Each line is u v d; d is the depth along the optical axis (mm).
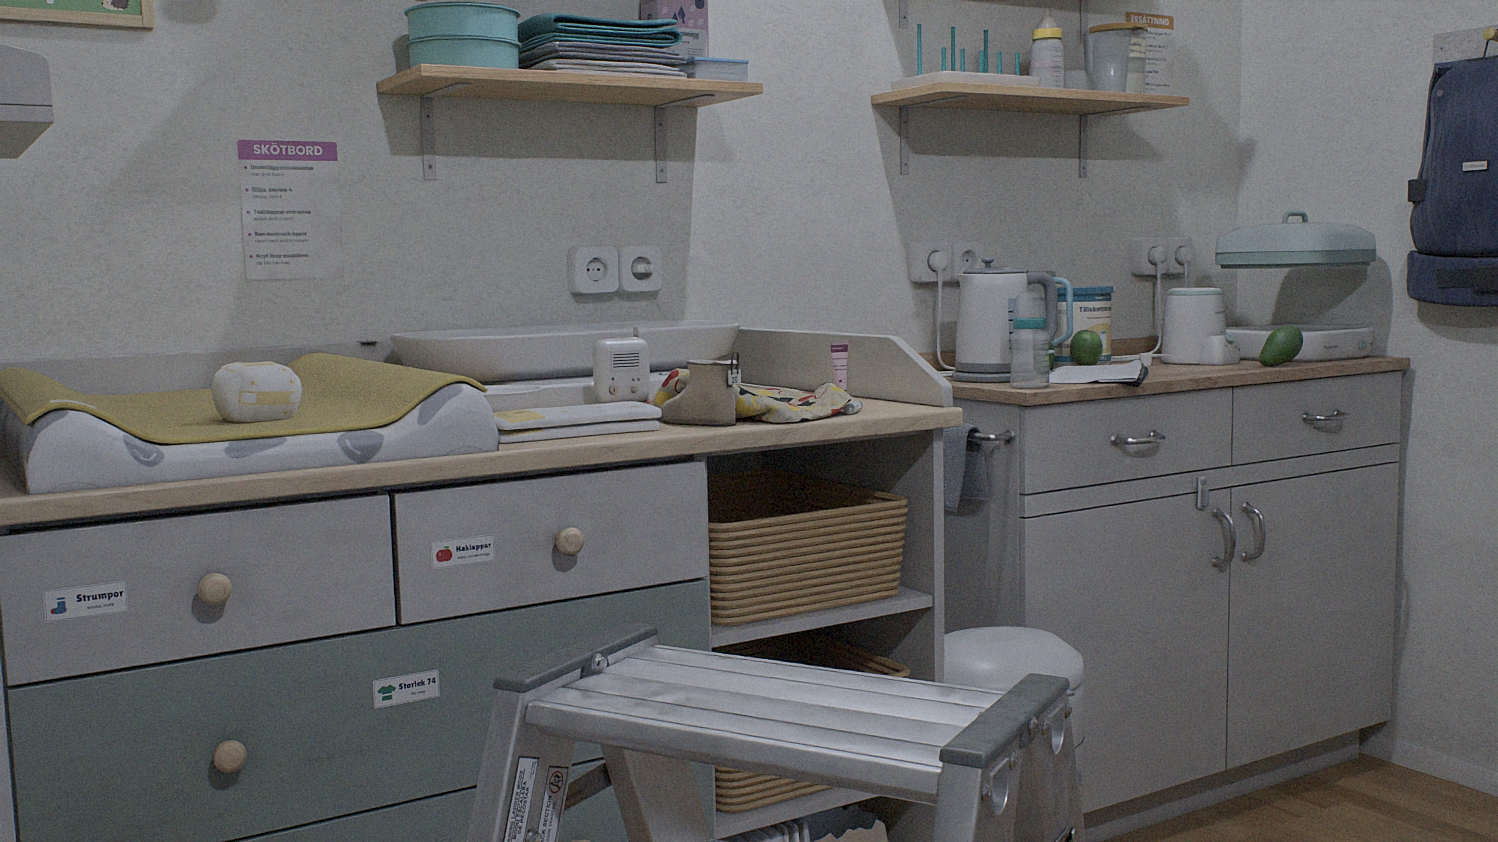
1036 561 2398
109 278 2006
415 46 2077
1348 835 2641
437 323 2266
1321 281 3071
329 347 2156
